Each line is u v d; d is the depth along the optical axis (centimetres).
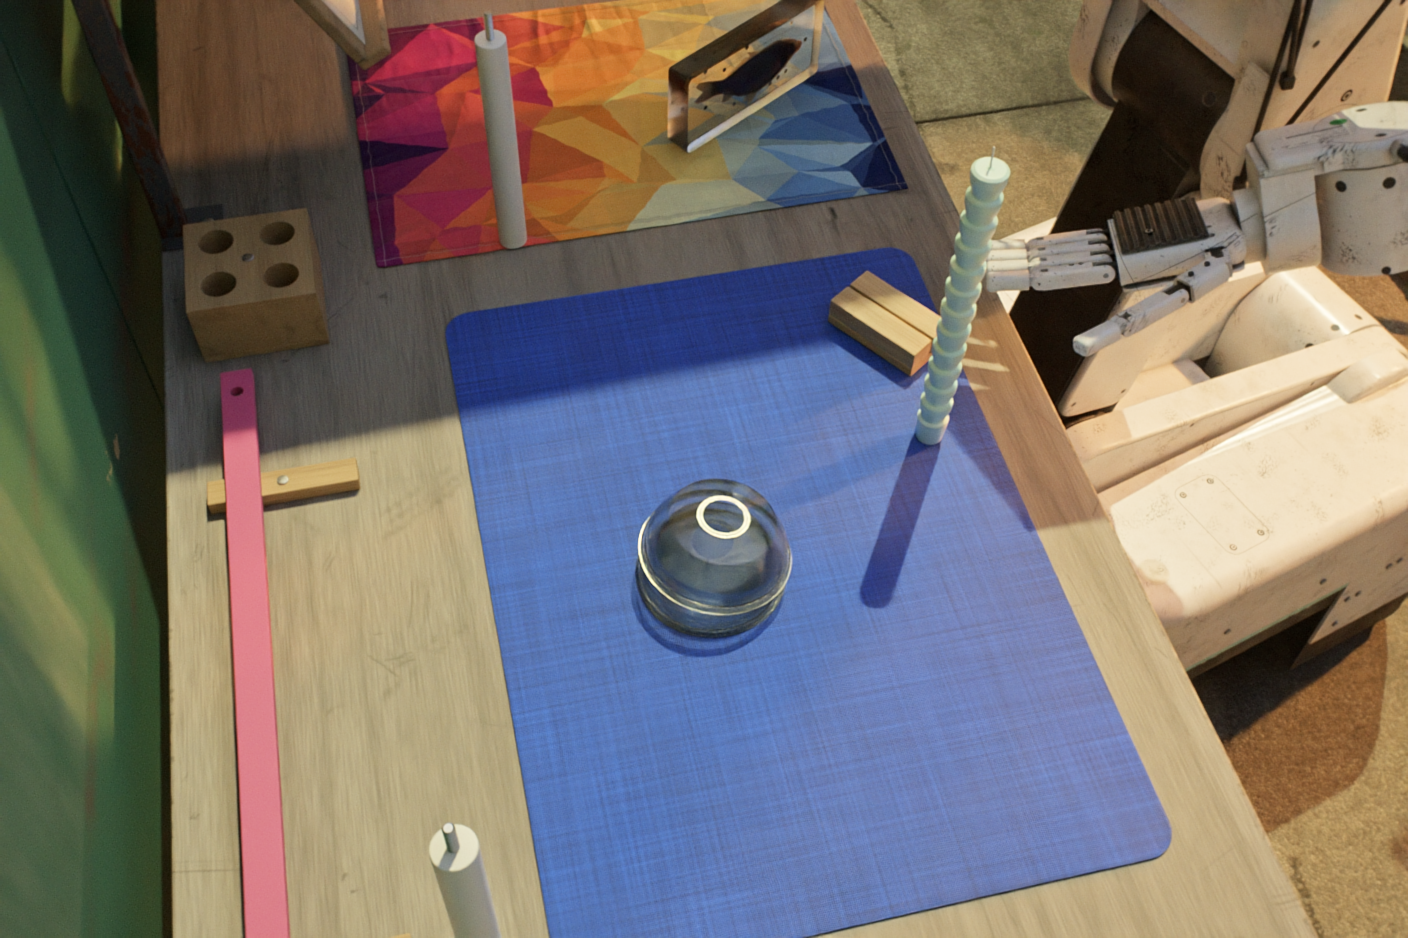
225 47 131.0
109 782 86.8
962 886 85.3
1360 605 169.9
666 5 135.9
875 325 108.7
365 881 84.9
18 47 96.0
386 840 86.5
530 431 105.0
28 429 82.9
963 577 98.2
